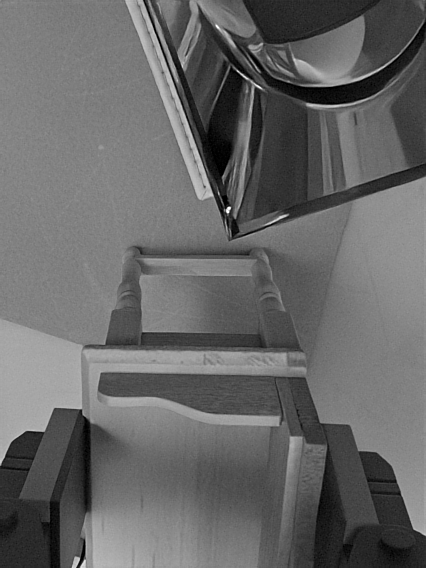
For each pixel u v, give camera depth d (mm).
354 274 216
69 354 240
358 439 234
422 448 231
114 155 213
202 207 214
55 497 139
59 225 223
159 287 225
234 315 224
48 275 229
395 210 207
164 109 207
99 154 214
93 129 212
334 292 219
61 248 225
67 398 246
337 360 226
